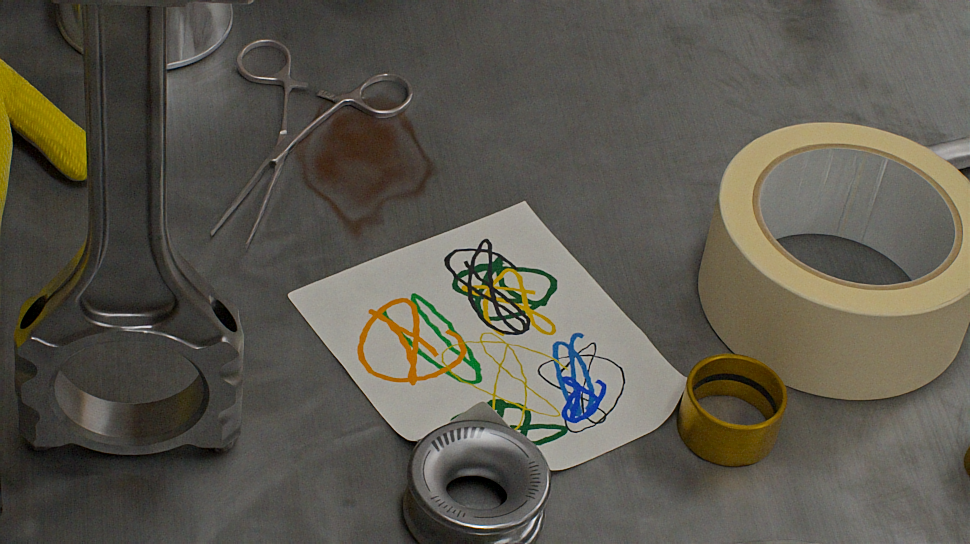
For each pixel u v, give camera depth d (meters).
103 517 0.786
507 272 0.892
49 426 0.787
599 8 1.018
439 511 0.774
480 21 1.003
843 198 0.912
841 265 0.915
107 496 0.793
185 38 0.950
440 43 0.989
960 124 0.987
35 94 0.909
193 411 0.792
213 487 0.800
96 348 0.841
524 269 0.894
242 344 0.774
